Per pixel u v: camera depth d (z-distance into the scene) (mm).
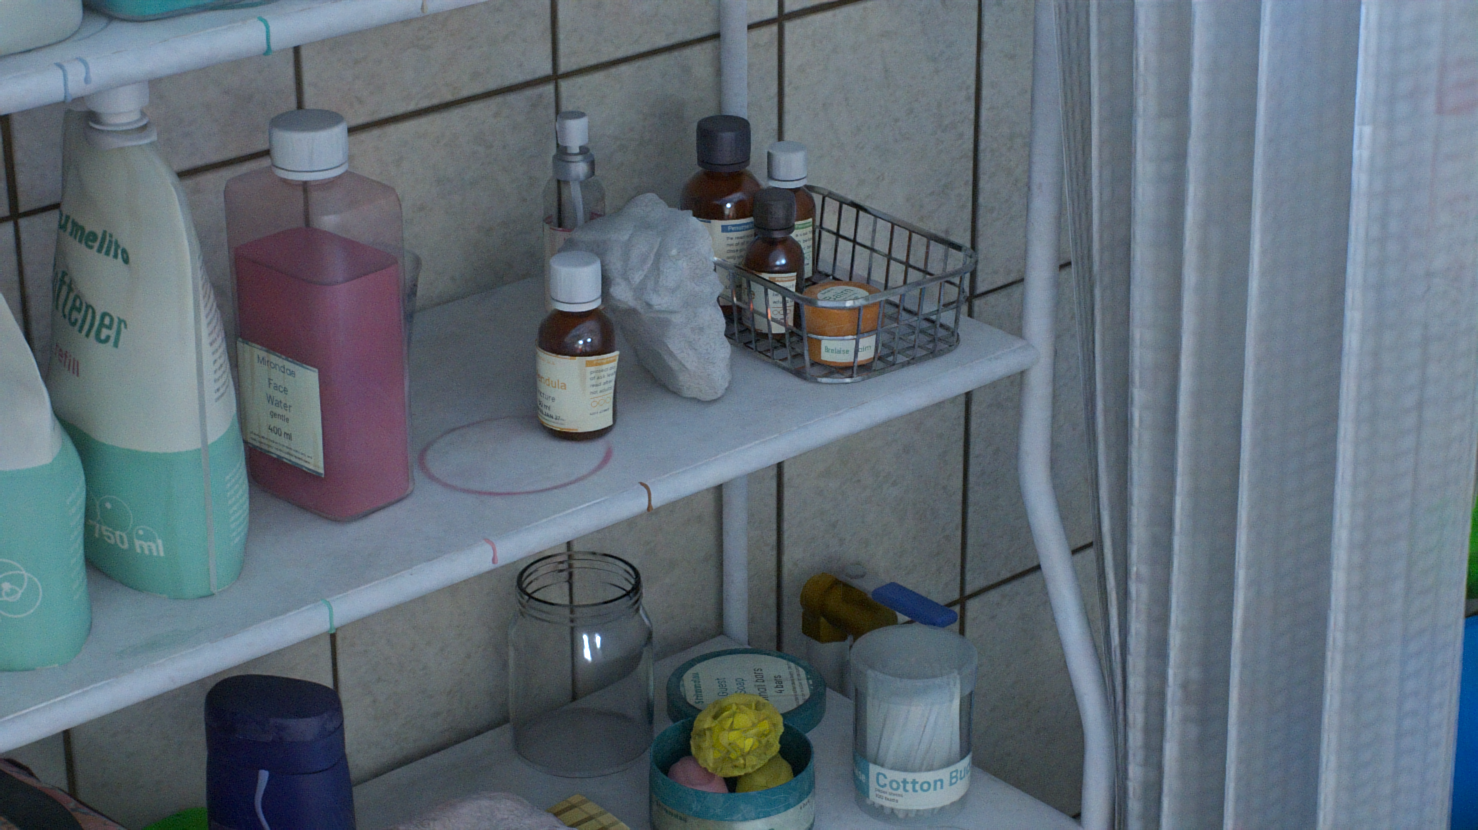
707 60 1669
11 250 1415
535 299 1577
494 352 1513
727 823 1549
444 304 1571
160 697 1553
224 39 1151
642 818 1603
